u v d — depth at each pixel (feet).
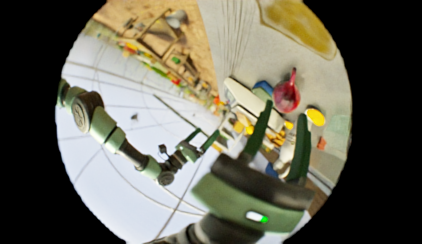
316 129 0.467
